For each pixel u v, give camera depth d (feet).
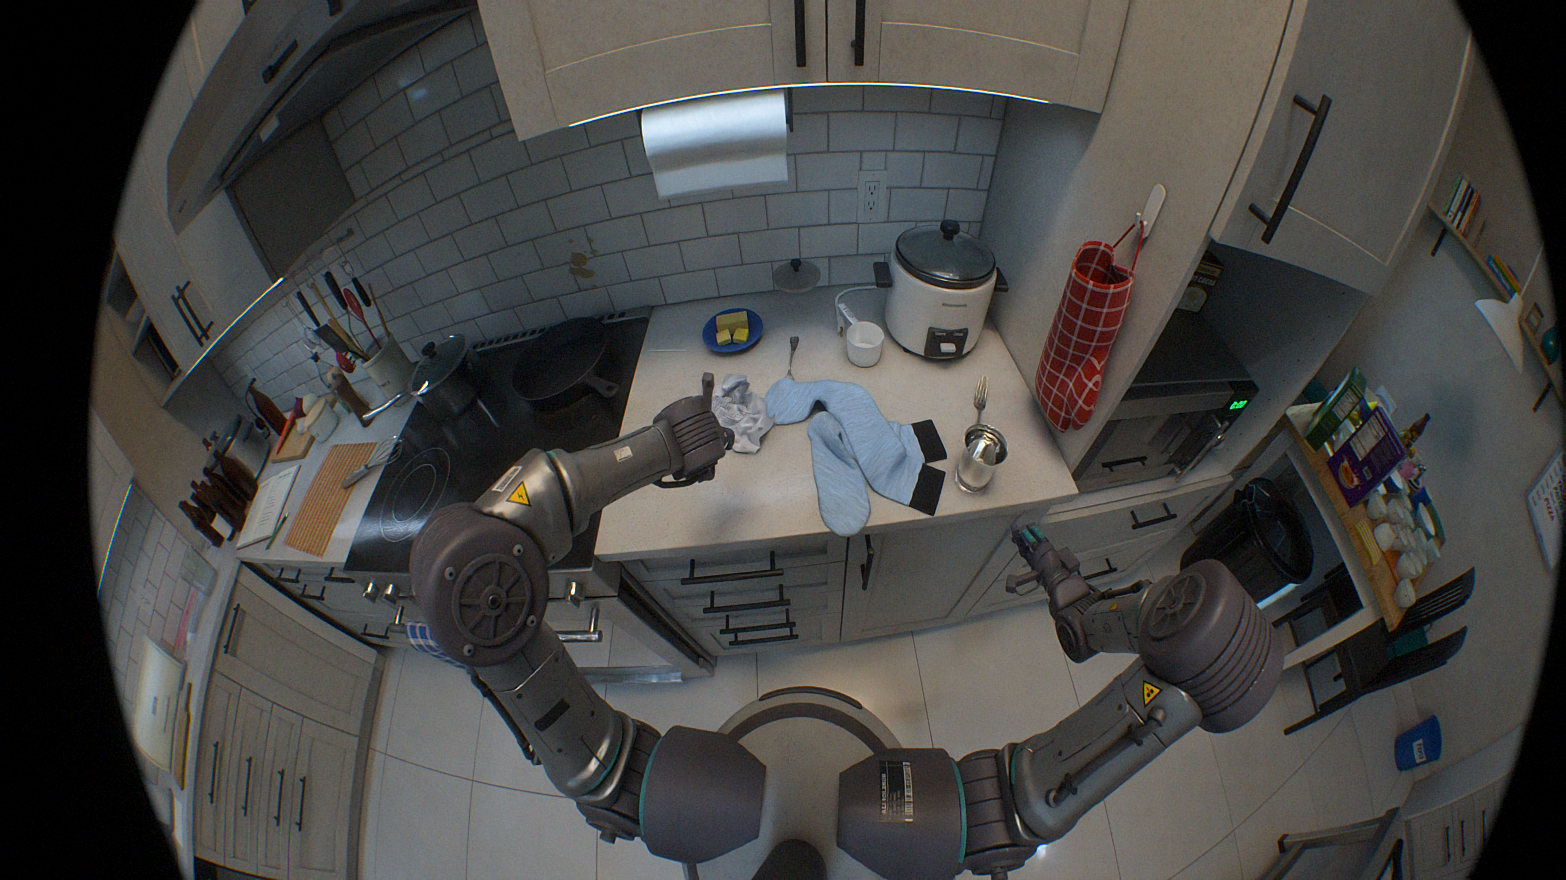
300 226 1.356
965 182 2.804
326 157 1.451
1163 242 1.384
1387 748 2.356
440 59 1.511
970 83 1.481
